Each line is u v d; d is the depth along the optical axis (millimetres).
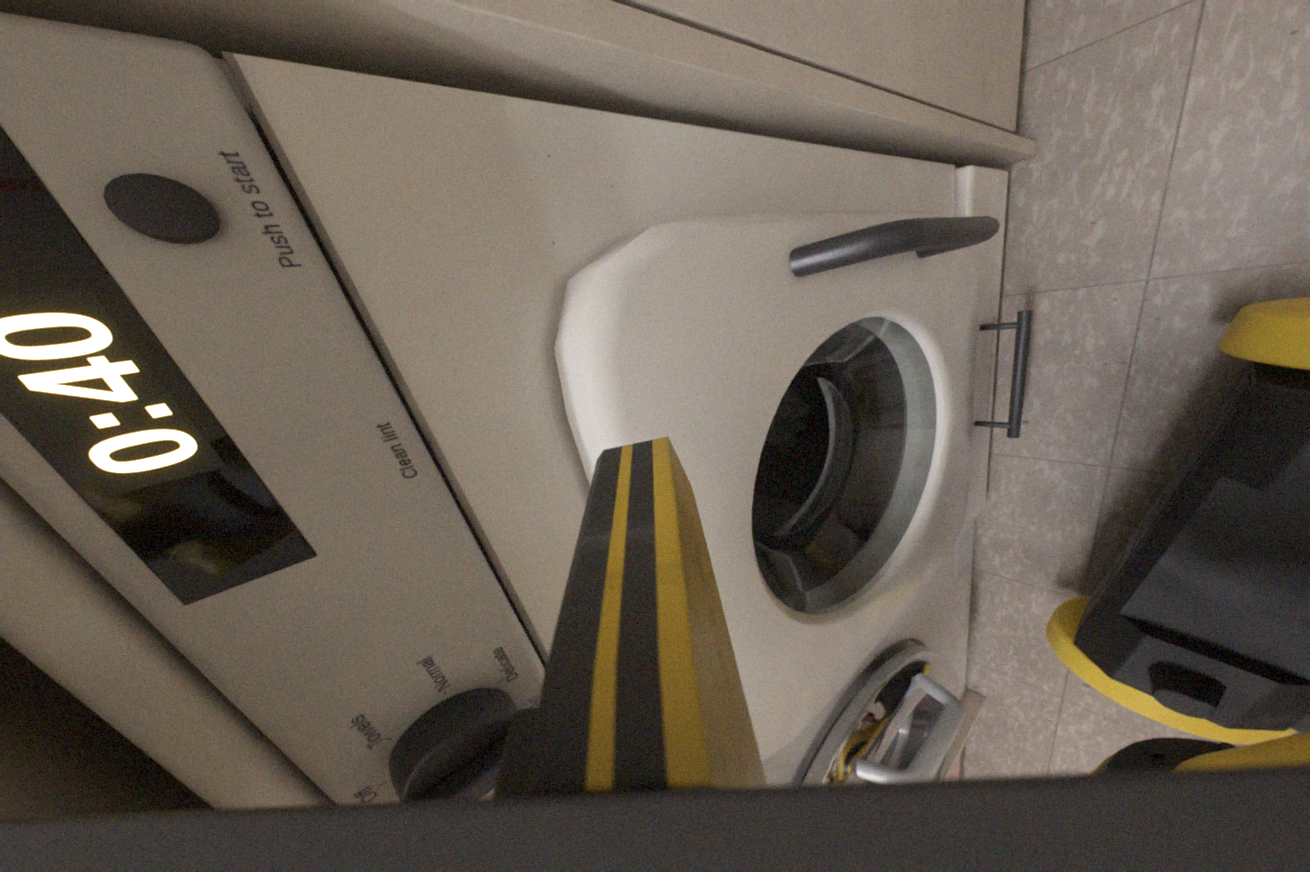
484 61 151
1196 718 449
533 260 175
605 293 160
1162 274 449
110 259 105
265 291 123
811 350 239
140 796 148
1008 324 472
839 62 236
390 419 148
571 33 145
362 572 150
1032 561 675
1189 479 384
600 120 183
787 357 226
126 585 116
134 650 122
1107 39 409
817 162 279
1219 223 409
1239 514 363
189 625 125
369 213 140
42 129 96
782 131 267
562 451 198
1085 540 609
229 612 130
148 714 126
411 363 154
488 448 177
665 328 172
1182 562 404
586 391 168
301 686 145
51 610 111
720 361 195
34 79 94
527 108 164
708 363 190
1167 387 483
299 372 131
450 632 173
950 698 459
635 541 52
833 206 298
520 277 173
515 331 175
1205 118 390
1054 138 461
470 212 158
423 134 145
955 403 402
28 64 94
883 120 279
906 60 278
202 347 117
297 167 127
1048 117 458
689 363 183
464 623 176
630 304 160
